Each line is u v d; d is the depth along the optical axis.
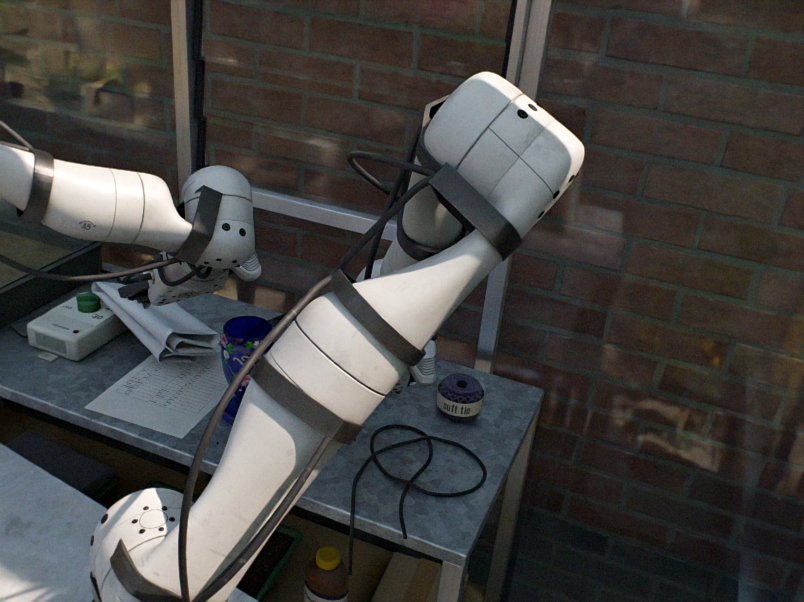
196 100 1.424
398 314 0.576
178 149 1.486
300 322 0.598
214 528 0.585
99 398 1.217
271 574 1.492
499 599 1.554
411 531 1.026
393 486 1.099
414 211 0.680
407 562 1.568
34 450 1.718
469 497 1.093
